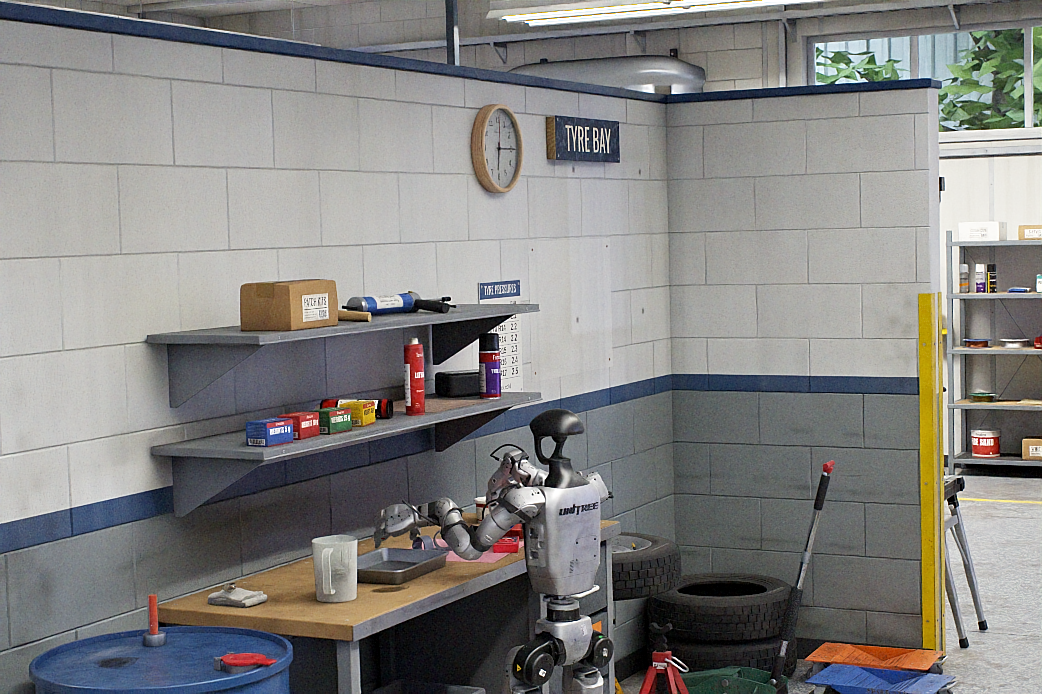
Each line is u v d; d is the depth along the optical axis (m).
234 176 4.753
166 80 4.496
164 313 4.496
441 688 5.126
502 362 6.108
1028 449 12.142
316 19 14.945
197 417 4.618
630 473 7.103
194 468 4.481
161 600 4.493
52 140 4.128
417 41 14.514
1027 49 12.424
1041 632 7.654
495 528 4.576
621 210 7.005
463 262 5.873
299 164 5.024
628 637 7.096
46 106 4.110
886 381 7.058
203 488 4.472
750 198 7.261
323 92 5.129
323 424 4.597
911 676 6.651
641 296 7.187
